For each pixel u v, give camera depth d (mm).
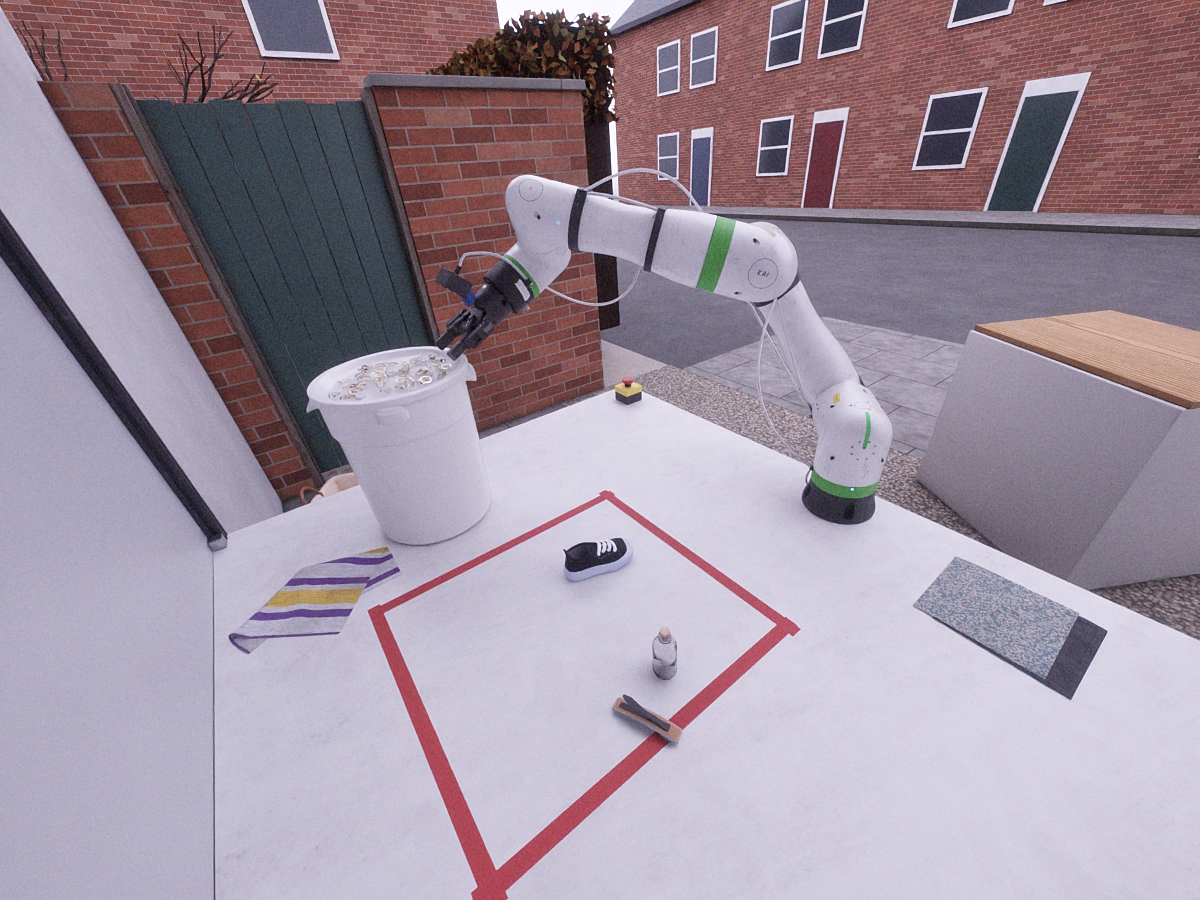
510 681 745
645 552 972
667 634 684
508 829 577
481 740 670
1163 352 1536
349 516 1148
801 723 660
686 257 789
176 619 755
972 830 545
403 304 2529
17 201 1002
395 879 543
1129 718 637
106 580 619
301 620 873
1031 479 1713
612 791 604
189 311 1983
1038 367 1638
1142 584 1693
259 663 805
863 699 683
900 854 531
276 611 900
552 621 839
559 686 732
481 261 2612
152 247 1842
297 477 2509
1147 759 594
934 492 2197
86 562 595
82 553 595
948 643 750
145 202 1782
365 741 680
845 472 949
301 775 646
